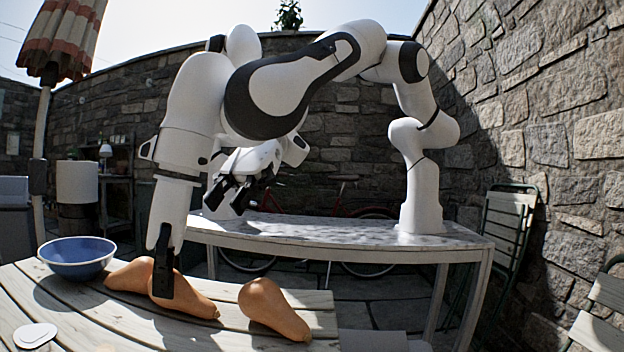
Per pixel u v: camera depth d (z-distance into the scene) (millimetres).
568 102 527
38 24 298
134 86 2737
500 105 1019
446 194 1738
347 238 685
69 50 419
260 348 248
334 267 2381
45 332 127
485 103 1179
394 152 2433
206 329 271
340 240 663
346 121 2467
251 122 263
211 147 333
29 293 174
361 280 2043
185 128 292
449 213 1662
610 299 131
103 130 2785
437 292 898
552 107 627
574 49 424
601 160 383
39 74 466
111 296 288
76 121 2873
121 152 2738
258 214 1045
